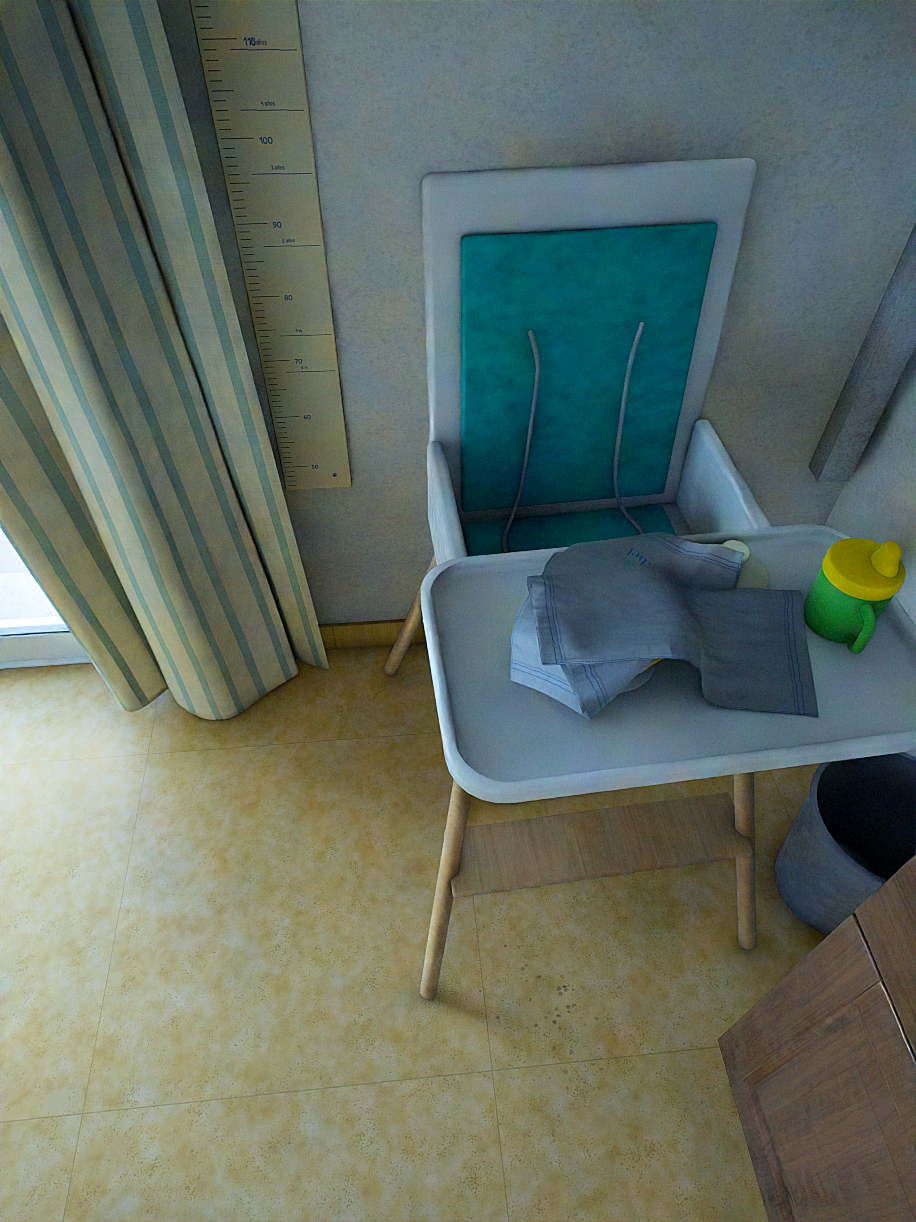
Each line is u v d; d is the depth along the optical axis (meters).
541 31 0.910
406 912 1.343
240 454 1.184
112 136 0.853
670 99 0.976
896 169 1.065
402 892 1.366
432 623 0.772
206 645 1.368
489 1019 1.236
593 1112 1.156
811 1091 0.840
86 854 1.404
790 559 0.854
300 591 1.431
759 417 1.359
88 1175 1.101
